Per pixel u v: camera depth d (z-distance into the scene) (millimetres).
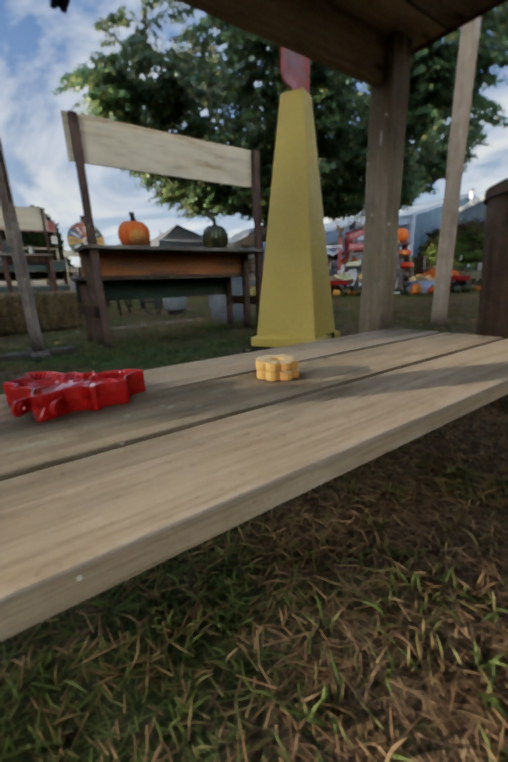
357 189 11090
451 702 326
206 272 2773
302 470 252
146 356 1971
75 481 245
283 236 1400
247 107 8397
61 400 360
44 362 1857
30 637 402
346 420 333
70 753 297
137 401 413
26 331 3149
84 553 178
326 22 667
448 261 2559
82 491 233
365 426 318
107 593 455
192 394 431
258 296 2821
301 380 474
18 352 2085
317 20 655
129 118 10159
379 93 793
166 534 196
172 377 514
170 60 8364
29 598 160
